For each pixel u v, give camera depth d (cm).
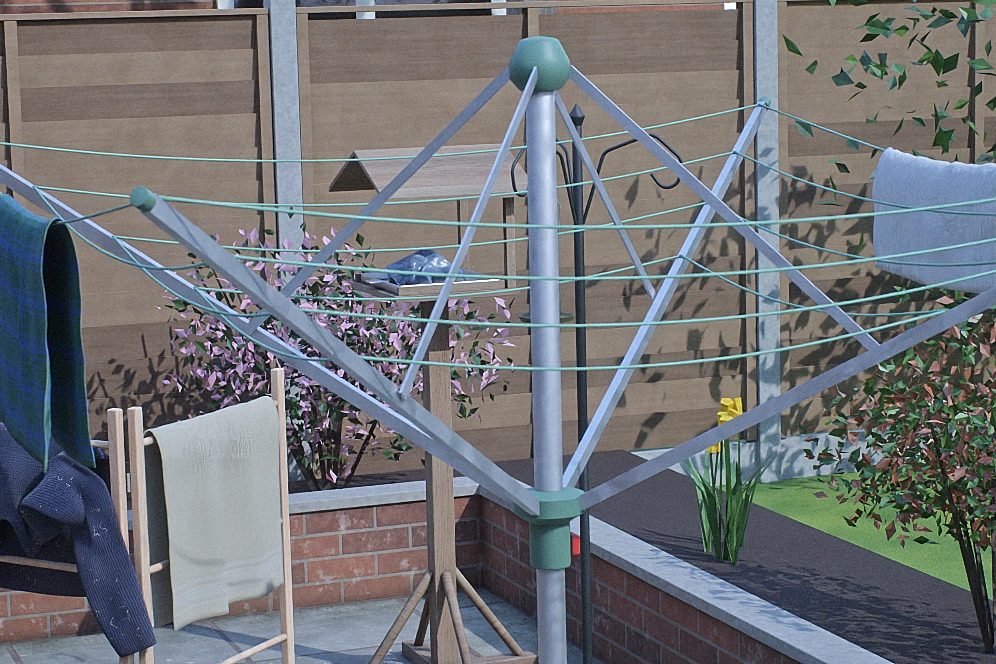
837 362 895.3
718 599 579.1
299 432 816.7
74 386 315.0
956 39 896.4
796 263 883.2
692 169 862.6
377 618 699.7
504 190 598.8
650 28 850.4
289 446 763.3
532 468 819.0
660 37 852.6
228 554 528.4
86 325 789.8
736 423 338.7
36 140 775.9
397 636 678.9
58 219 307.8
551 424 349.8
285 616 551.8
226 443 522.2
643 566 615.1
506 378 846.3
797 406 890.3
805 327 888.1
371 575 719.6
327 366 791.1
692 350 871.4
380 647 626.0
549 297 347.2
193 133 794.6
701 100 861.7
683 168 338.7
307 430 817.6
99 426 795.4
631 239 857.4
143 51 785.7
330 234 816.2
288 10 797.3
